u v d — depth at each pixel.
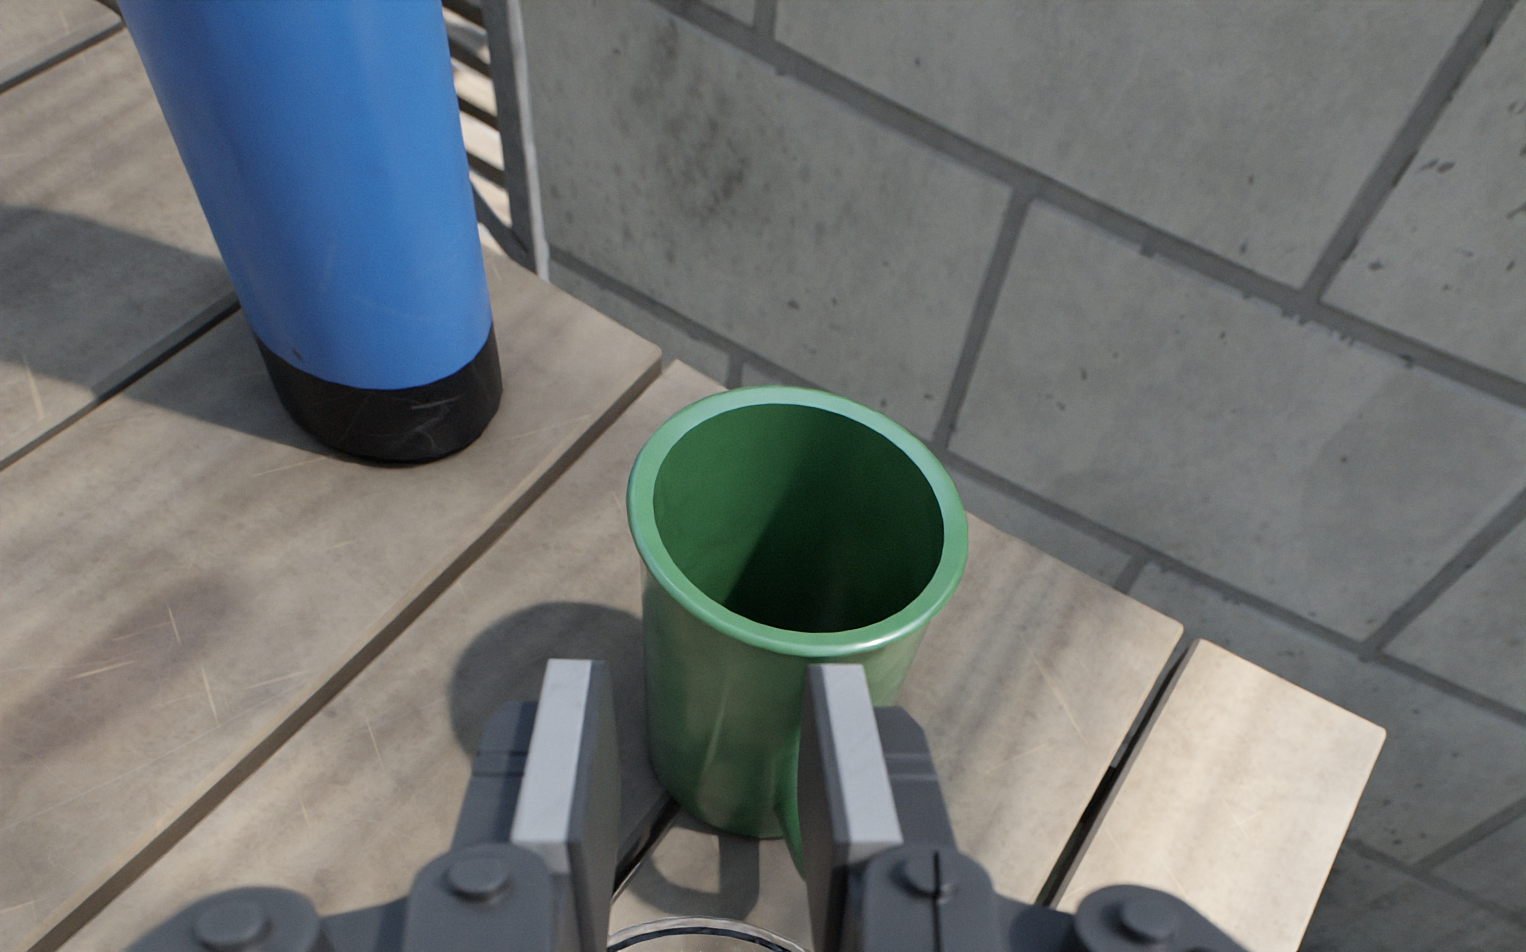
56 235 0.361
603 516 0.348
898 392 0.831
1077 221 0.680
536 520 0.343
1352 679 0.854
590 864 0.097
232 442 0.337
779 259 0.792
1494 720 0.830
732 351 0.877
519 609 0.327
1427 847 0.966
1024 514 0.867
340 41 0.243
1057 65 0.623
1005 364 0.772
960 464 0.859
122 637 0.302
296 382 0.319
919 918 0.084
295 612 0.314
